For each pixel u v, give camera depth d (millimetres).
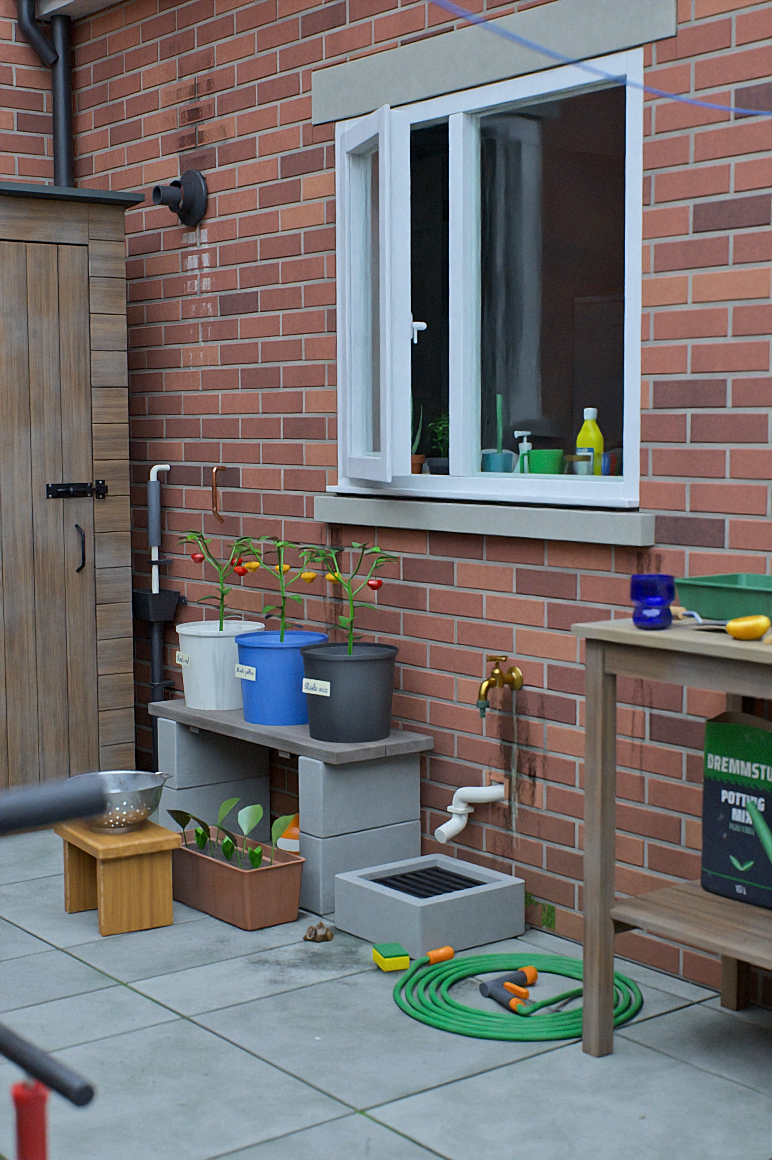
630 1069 3211
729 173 3474
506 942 4002
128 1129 2949
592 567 3870
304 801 4247
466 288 4191
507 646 4124
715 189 3504
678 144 3578
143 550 5551
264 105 4819
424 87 4233
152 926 4123
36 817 1137
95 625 5184
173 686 5444
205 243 5118
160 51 5255
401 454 4192
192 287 5191
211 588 5217
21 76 5653
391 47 4334
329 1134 2925
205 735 4817
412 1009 3500
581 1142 2887
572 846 3983
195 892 4268
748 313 3457
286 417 4828
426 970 3754
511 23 3962
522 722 4098
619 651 3157
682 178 3575
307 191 4671
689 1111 3013
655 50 3616
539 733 4051
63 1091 1631
